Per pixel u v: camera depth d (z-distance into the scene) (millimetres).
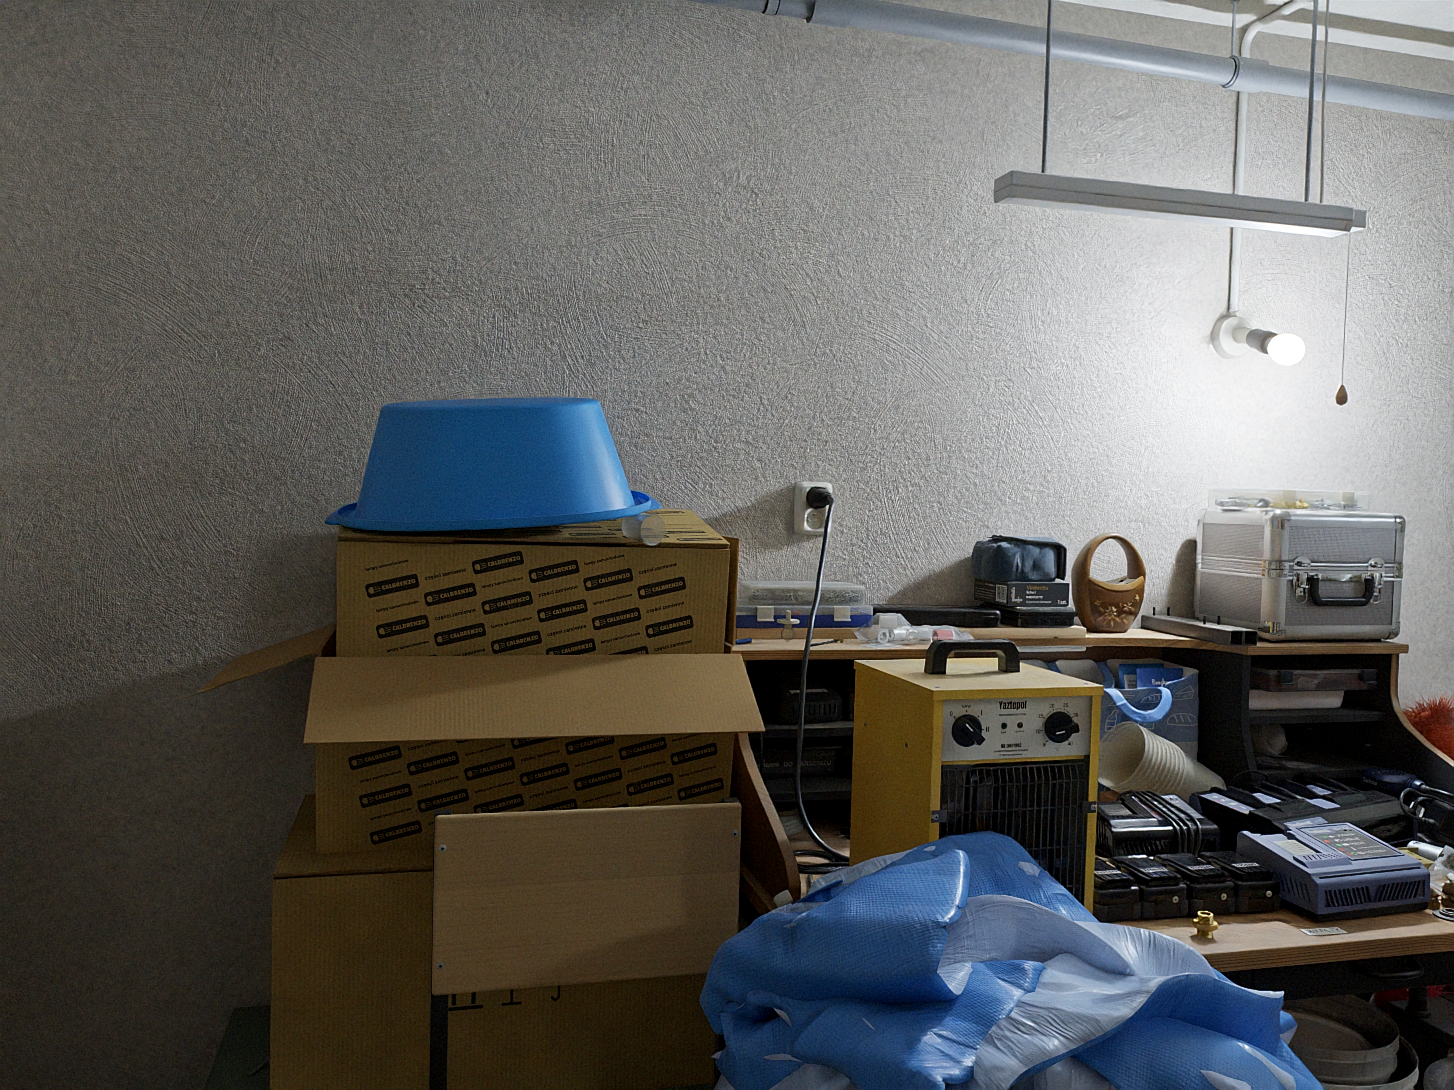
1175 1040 1087
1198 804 2011
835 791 1982
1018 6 2287
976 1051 1063
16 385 1870
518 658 1673
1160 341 2404
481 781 1713
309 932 1609
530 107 2057
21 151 1857
